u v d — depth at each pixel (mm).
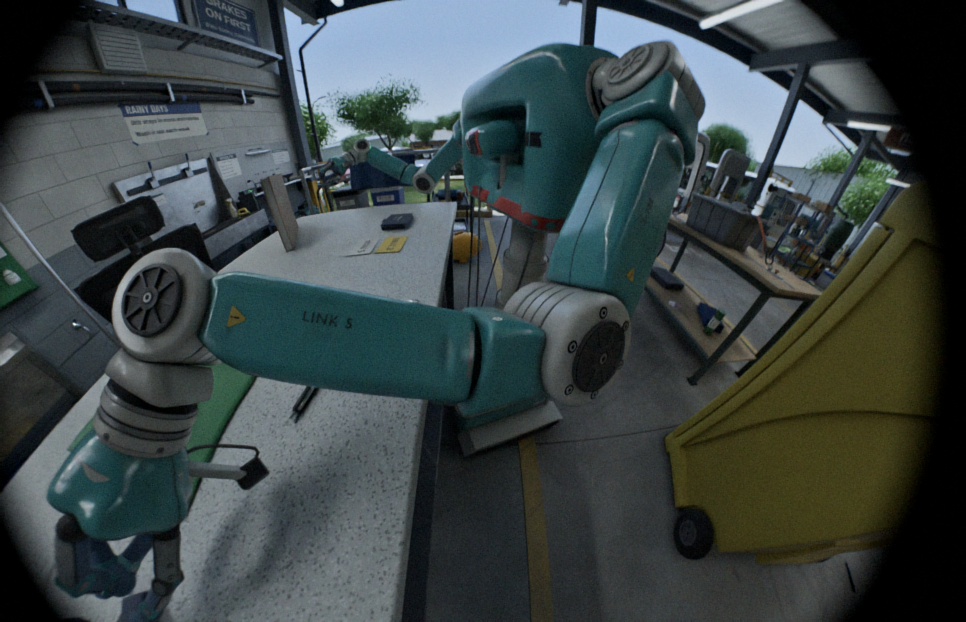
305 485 161
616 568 542
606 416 1052
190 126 1185
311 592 98
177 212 1297
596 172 179
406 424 212
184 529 106
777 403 375
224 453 169
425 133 24299
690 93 123
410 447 194
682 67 109
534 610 484
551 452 947
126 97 582
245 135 1838
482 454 966
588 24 1529
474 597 535
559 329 144
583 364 149
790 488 258
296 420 209
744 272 760
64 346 535
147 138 864
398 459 185
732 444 511
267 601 86
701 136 2373
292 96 2190
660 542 568
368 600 100
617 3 1695
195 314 84
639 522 650
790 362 353
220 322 91
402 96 6743
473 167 530
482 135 355
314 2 1847
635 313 1680
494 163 473
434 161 708
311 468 173
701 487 574
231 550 107
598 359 151
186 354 86
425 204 855
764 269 712
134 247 369
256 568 102
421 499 576
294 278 446
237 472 124
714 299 1838
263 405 219
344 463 180
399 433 205
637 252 152
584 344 142
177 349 78
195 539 104
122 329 63
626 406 1079
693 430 713
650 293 1566
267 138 2178
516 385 151
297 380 105
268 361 99
